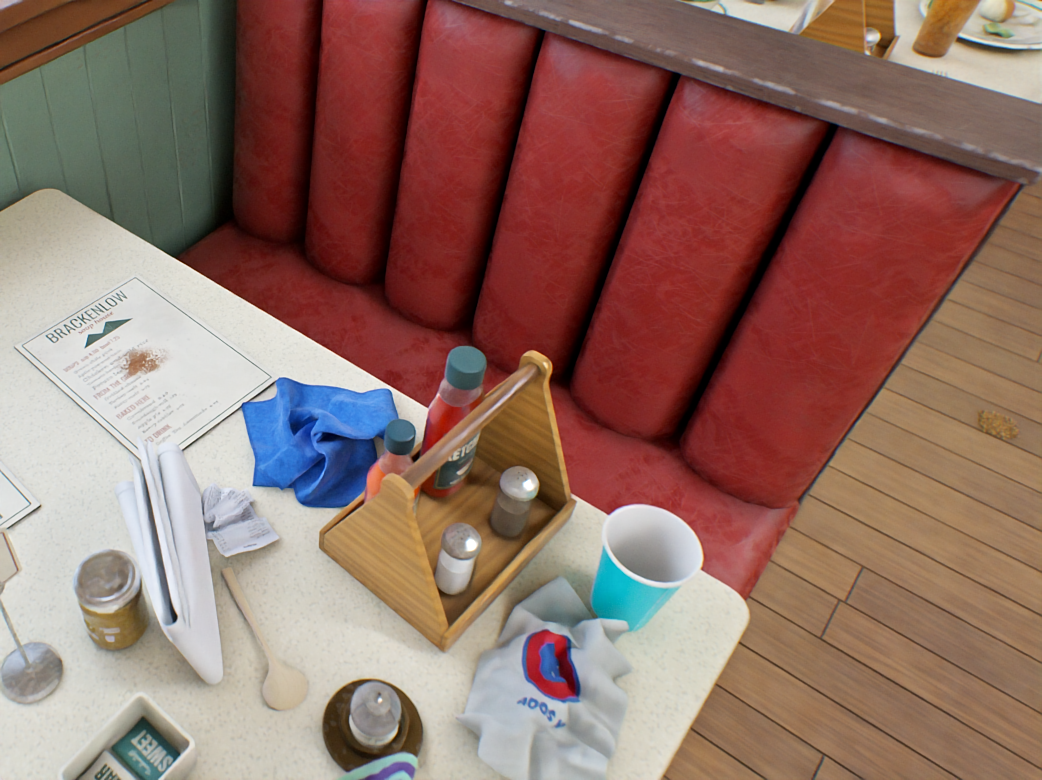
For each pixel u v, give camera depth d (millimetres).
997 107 1013
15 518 1019
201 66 1691
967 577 1771
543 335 1470
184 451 1084
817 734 1566
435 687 872
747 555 1310
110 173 1643
